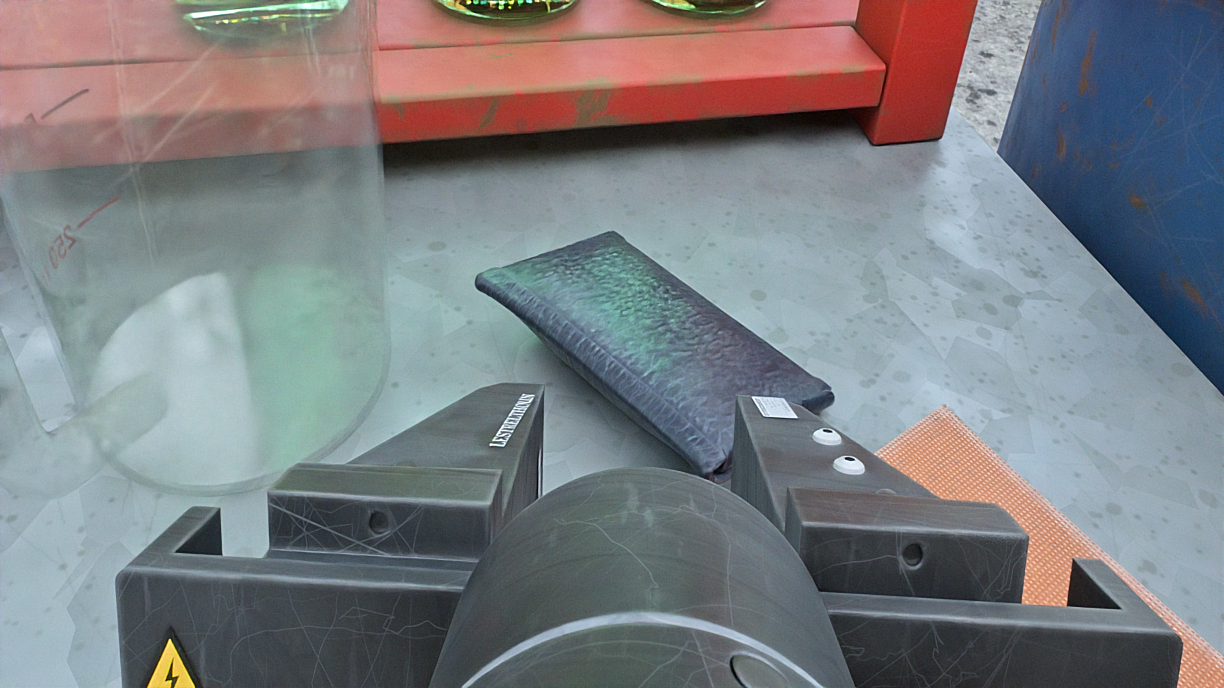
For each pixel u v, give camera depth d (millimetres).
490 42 413
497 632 92
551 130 395
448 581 126
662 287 325
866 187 419
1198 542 287
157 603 126
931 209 410
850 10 464
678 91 401
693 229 386
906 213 406
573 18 434
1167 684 124
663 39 424
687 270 366
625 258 338
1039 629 123
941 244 391
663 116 405
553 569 99
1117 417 324
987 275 378
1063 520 285
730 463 268
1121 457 310
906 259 381
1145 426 322
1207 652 255
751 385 292
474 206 386
